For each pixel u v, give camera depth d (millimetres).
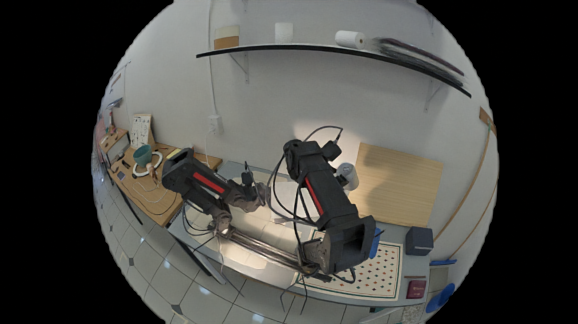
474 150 592
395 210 784
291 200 916
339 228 282
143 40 775
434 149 704
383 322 902
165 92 1027
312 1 522
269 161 1071
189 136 1186
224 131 1052
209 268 1005
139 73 1000
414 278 550
